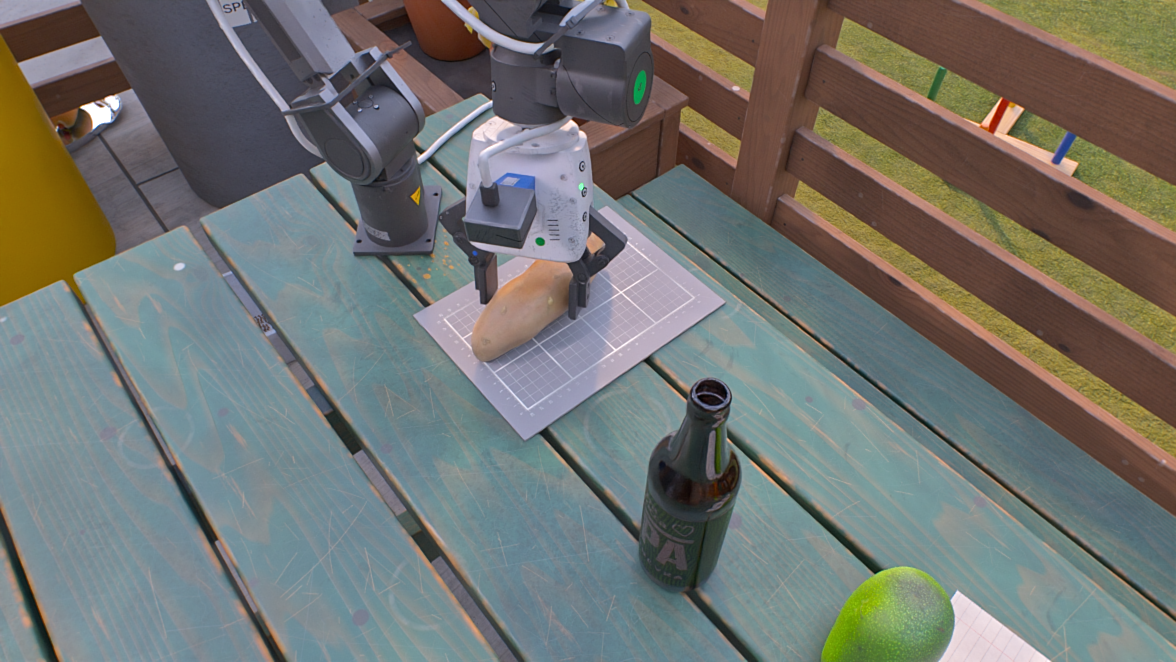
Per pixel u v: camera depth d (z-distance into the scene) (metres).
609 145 1.313
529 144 0.578
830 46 1.232
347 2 1.689
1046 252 1.845
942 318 1.277
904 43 1.081
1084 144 2.111
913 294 1.301
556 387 0.674
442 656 0.533
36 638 0.540
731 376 0.687
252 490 0.611
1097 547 0.916
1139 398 1.073
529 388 0.673
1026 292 1.129
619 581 0.568
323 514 0.599
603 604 0.557
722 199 1.298
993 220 1.914
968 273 1.192
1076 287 1.775
